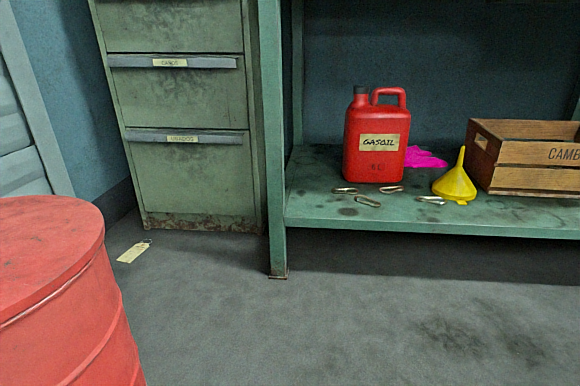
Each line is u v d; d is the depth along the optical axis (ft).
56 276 1.028
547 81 4.081
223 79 2.953
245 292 2.868
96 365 1.259
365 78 4.245
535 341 2.416
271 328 2.519
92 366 1.239
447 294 2.849
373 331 2.495
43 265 1.060
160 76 2.988
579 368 2.221
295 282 2.983
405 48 4.052
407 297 2.816
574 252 3.396
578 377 2.163
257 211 3.541
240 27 2.753
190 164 3.354
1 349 0.950
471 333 2.479
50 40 2.897
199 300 2.782
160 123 3.186
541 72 4.042
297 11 3.766
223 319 2.598
